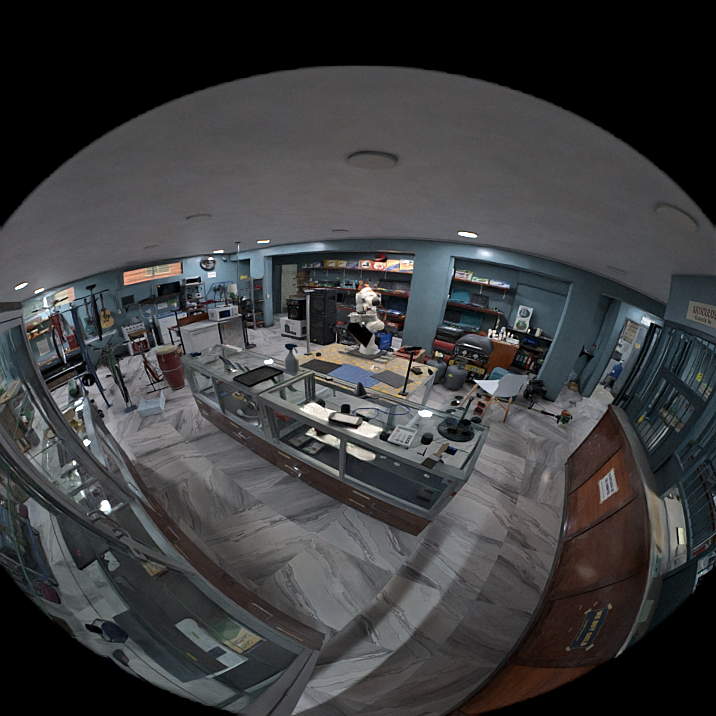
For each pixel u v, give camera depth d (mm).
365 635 755
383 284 5419
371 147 513
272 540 1391
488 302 4445
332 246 3962
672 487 518
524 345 4361
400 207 1564
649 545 362
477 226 1793
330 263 5426
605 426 1549
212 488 1729
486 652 490
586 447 1760
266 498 1726
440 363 3458
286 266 7069
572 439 2519
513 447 2404
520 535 1414
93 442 889
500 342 3766
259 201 1319
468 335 3483
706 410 414
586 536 963
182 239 2328
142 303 3994
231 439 2303
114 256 1982
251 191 1048
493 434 2611
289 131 329
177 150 252
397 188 1082
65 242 601
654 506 550
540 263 2432
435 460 1035
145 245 2020
